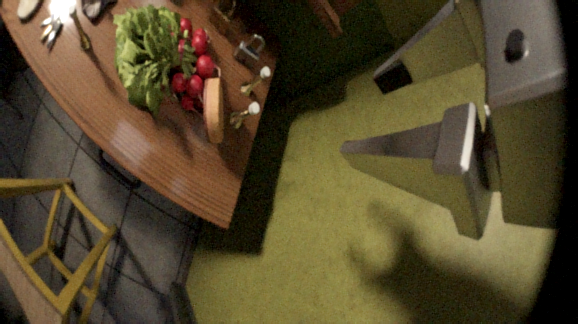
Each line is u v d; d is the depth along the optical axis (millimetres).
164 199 866
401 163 52
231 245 575
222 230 676
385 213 235
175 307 591
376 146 71
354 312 196
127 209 724
